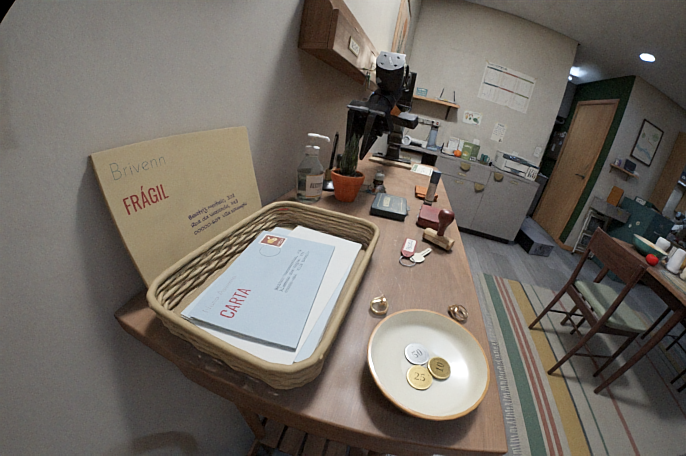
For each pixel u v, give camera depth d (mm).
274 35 298
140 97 150
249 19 235
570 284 1132
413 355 209
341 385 181
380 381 176
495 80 2055
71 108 93
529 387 982
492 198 2238
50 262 103
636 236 1040
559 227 2954
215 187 275
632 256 723
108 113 126
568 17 1293
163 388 246
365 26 660
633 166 2036
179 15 145
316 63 464
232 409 451
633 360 780
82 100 99
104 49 97
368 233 364
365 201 561
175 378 271
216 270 258
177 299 200
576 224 2611
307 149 448
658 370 1062
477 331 261
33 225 86
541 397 930
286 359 181
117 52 109
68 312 120
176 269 196
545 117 2114
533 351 1198
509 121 2236
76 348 126
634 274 701
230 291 221
